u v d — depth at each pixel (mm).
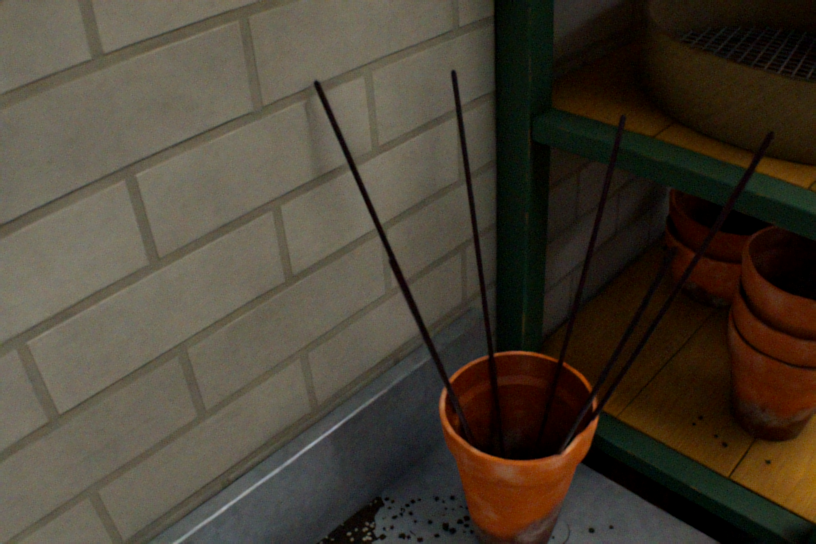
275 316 628
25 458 497
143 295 525
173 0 457
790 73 786
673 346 968
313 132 584
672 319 1012
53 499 526
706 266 975
